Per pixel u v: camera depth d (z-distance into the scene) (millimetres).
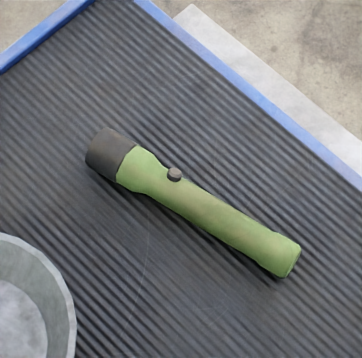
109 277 674
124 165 680
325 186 703
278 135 723
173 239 686
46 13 1990
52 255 681
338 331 654
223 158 715
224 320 659
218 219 665
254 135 723
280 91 811
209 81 745
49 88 744
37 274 640
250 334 654
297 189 703
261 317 659
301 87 1903
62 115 733
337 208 695
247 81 815
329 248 681
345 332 654
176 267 676
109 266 677
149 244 684
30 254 637
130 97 739
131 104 737
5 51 750
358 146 786
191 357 647
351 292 667
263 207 696
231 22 1975
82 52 759
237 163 713
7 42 1959
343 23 1971
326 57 1934
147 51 758
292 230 688
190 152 717
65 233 689
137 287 670
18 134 726
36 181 708
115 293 668
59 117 732
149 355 648
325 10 1986
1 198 702
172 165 713
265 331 655
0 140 724
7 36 1966
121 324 658
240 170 710
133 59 755
